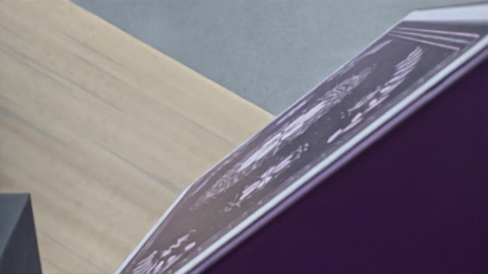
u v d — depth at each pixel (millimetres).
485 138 74
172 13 1355
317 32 1355
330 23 1360
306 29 1355
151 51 362
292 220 77
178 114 354
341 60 1341
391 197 76
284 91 1321
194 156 348
